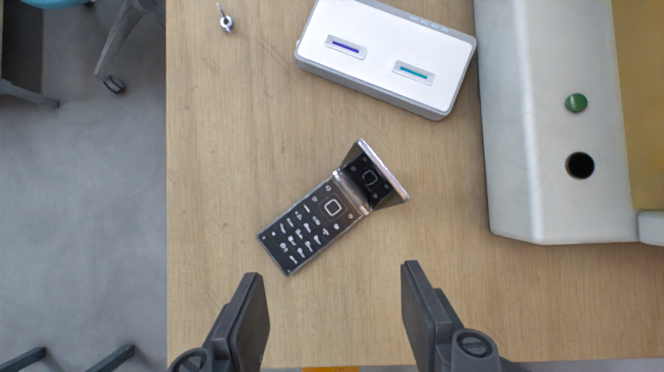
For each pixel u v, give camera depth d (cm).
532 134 18.6
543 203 18.2
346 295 25.0
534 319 24.5
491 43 22.4
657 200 18.0
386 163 25.6
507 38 20.3
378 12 24.2
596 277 24.5
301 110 26.1
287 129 26.0
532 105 18.6
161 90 119.9
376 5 24.4
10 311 115.9
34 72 121.9
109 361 101.8
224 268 25.4
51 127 120.2
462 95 25.8
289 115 26.1
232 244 25.5
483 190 25.2
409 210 25.3
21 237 117.7
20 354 114.8
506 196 21.2
